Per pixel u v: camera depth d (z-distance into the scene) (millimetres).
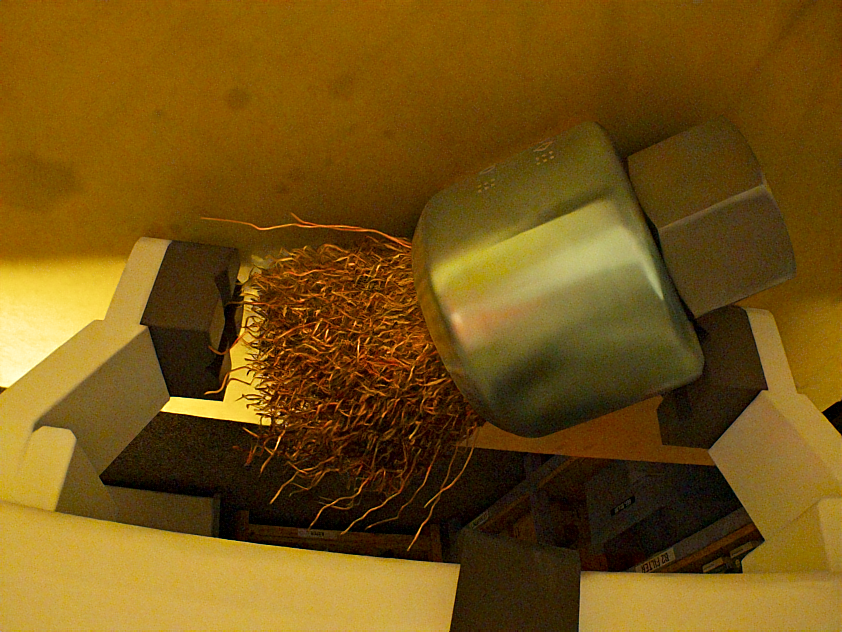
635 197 78
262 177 100
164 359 94
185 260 95
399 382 89
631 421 175
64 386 80
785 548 85
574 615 61
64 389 79
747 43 86
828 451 86
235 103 89
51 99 85
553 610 61
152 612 58
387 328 91
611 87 92
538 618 60
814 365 162
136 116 89
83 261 111
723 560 1314
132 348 87
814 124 98
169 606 58
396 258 98
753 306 138
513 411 85
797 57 88
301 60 85
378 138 96
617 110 95
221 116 91
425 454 102
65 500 73
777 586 66
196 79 85
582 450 187
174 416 1665
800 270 129
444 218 87
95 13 76
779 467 92
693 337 79
